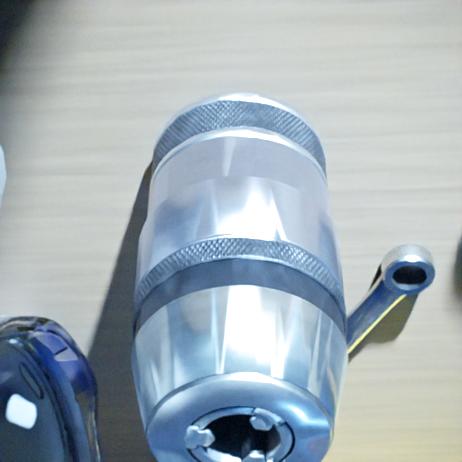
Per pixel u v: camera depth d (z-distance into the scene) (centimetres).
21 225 39.3
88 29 34.3
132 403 45.3
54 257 40.3
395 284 40.1
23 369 43.4
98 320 42.3
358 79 35.4
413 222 39.2
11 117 36.4
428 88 35.6
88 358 43.6
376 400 45.2
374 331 42.6
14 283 41.1
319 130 36.7
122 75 35.3
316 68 35.2
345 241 39.7
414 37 34.4
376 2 33.7
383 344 43.1
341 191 38.3
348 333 42.0
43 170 37.7
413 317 42.2
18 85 35.6
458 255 40.2
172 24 34.2
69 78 35.4
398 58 34.9
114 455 47.4
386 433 46.5
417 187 38.2
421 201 38.6
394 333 42.7
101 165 37.6
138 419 45.9
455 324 42.4
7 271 40.7
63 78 35.4
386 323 42.4
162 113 36.3
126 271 40.7
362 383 44.5
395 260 39.4
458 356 43.5
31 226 39.3
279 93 35.8
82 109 36.2
